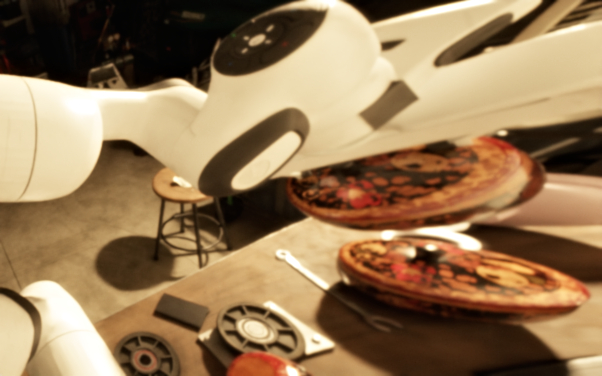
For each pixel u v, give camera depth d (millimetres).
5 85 253
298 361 642
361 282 695
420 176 462
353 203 482
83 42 6354
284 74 306
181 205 1972
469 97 386
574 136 1542
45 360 416
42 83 273
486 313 648
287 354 652
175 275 1930
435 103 394
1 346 338
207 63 3208
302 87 318
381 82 352
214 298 806
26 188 272
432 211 461
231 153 343
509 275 651
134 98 411
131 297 1911
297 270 800
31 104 251
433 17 382
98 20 5653
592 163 1737
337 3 305
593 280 731
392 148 444
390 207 466
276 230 1950
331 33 298
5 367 340
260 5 2713
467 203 455
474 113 385
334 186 498
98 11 6147
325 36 297
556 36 384
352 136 385
